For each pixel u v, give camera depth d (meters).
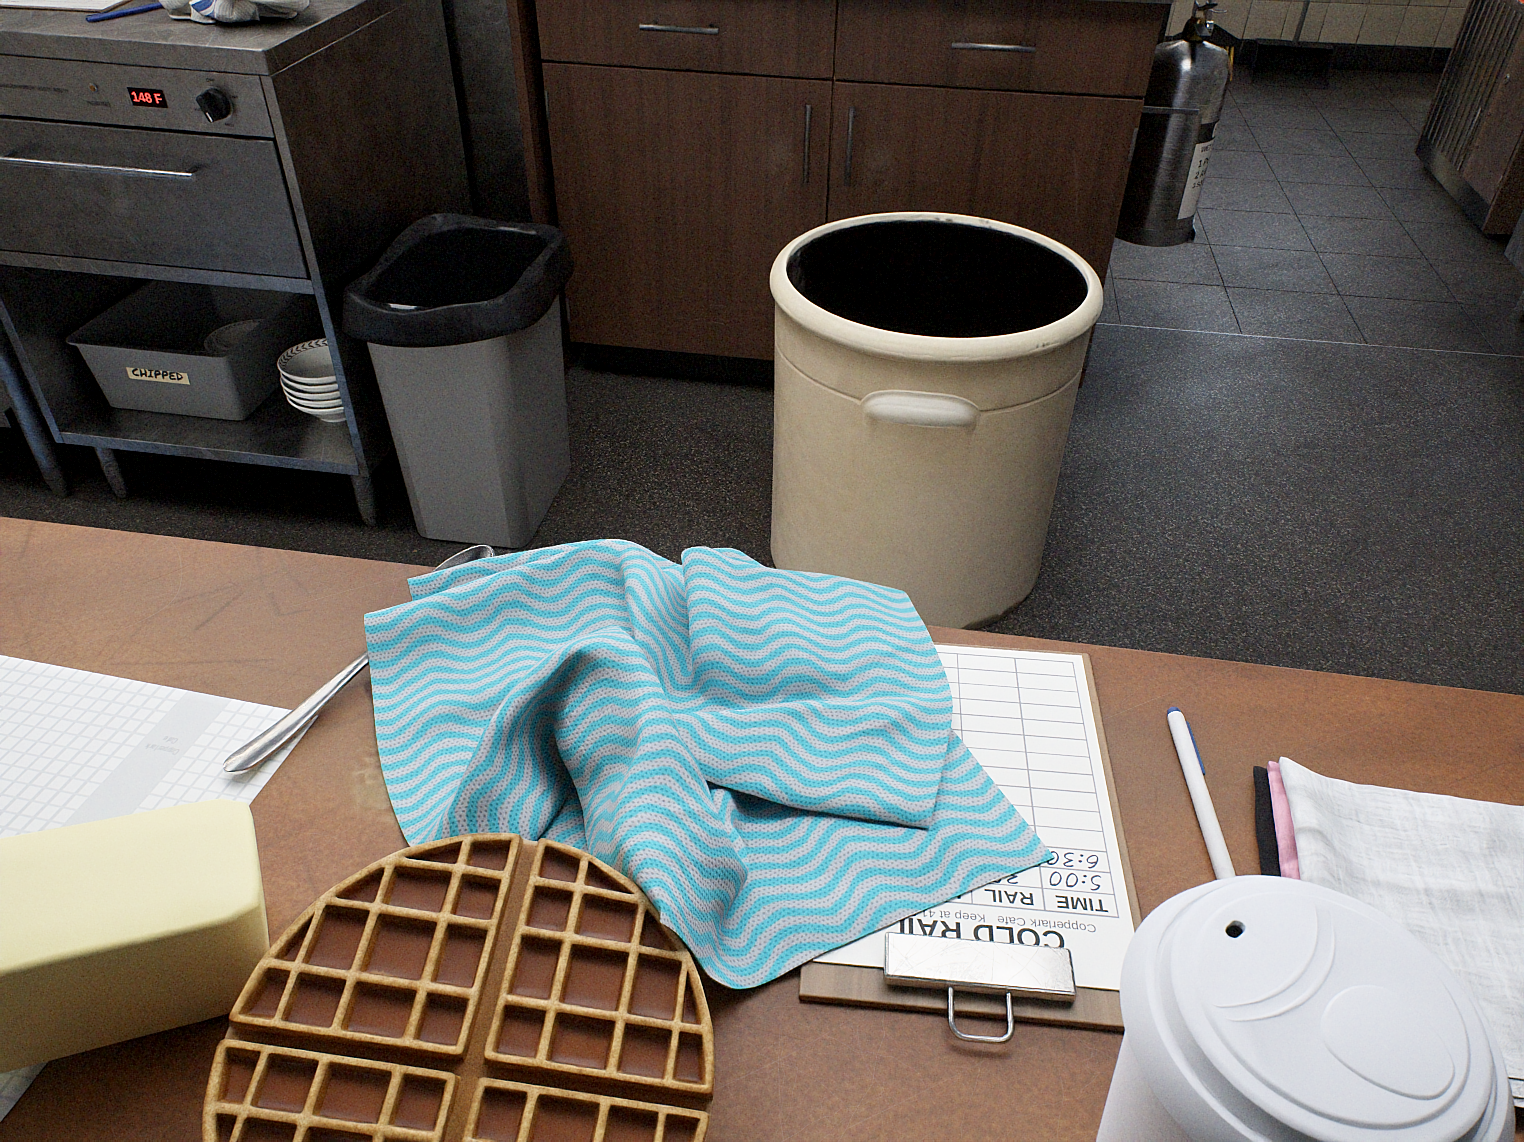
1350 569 2.168
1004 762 0.578
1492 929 0.498
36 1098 0.442
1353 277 3.241
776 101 2.228
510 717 0.536
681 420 2.562
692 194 2.369
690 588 0.638
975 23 2.089
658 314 2.550
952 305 2.124
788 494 1.979
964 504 1.823
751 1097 0.445
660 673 0.619
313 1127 0.394
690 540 2.205
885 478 1.802
